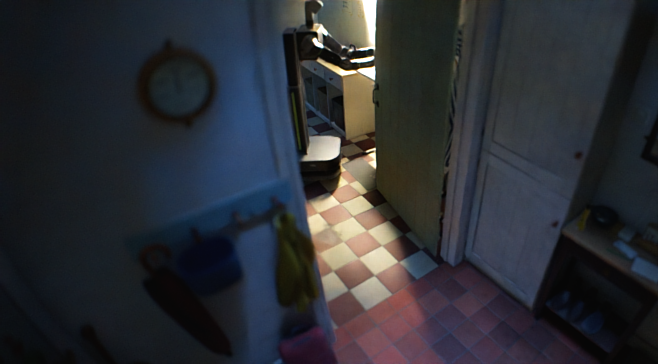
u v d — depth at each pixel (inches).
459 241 98.08
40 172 26.99
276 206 52.64
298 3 160.55
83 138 29.50
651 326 80.77
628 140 70.25
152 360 46.62
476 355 81.46
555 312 84.90
